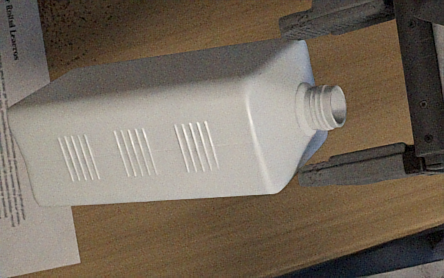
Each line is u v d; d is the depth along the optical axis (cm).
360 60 84.5
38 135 60.5
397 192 81.7
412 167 51.6
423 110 50.4
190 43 85.0
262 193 55.6
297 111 55.8
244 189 55.7
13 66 84.4
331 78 84.1
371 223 81.0
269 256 80.4
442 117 49.8
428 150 50.2
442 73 49.8
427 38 50.5
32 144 61.1
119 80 60.6
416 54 50.8
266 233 80.8
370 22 56.3
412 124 50.8
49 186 61.9
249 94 53.3
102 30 85.3
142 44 84.9
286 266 80.2
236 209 81.3
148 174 58.0
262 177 54.7
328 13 55.3
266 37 85.1
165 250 80.5
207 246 80.6
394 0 51.7
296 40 59.1
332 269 169.9
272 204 81.4
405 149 52.2
